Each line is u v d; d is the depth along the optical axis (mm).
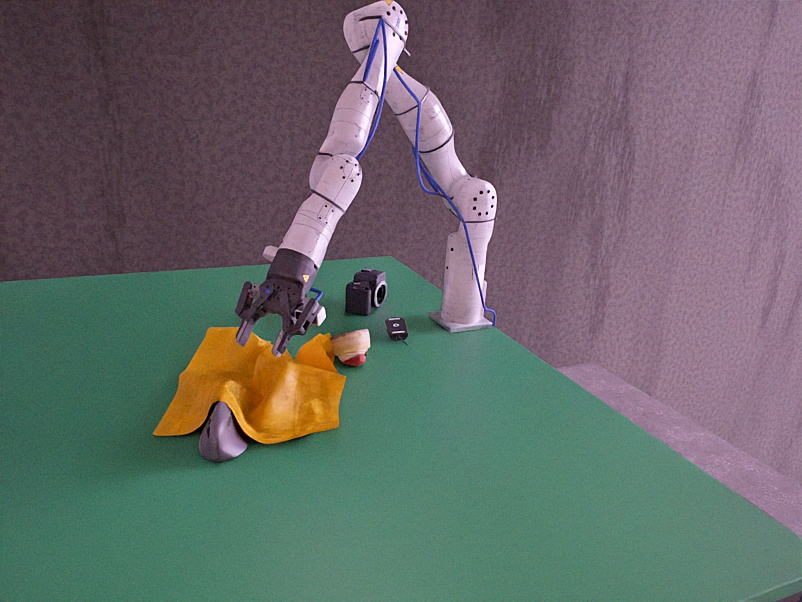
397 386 1290
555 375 1379
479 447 1103
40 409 1131
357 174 1166
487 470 1042
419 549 865
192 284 1766
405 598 785
